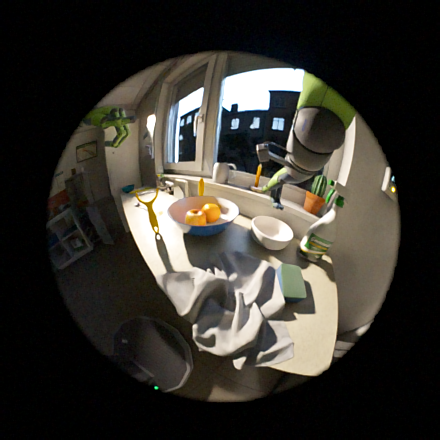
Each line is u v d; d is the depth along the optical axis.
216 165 0.471
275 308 0.146
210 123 0.457
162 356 0.244
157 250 0.264
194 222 0.308
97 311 0.343
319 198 0.266
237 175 0.538
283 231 0.367
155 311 0.661
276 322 0.133
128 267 0.967
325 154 0.084
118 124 0.064
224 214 0.427
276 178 0.211
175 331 0.432
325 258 0.282
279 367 0.052
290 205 0.353
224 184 0.509
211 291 0.177
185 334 0.552
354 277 0.211
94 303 0.385
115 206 1.110
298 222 0.356
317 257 0.254
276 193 0.285
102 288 0.586
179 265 0.237
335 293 0.156
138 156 1.148
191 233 0.283
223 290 0.175
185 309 0.150
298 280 0.185
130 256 1.114
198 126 0.491
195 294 0.147
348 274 0.237
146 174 1.169
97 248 1.000
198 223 0.313
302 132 0.074
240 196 0.478
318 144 0.070
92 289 0.491
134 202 0.549
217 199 0.447
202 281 0.162
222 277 0.185
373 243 0.132
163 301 0.771
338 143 0.051
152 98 0.454
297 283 0.179
